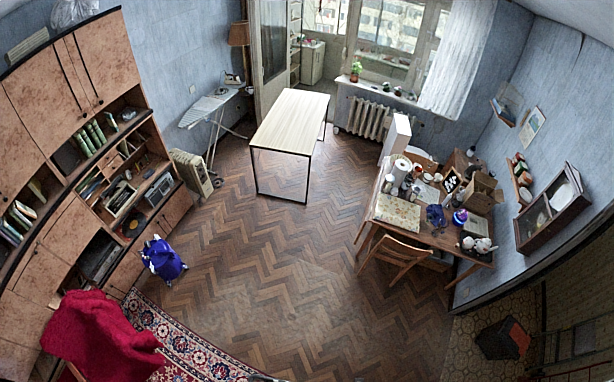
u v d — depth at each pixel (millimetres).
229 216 2599
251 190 2831
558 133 968
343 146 3364
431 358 1660
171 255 1900
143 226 1947
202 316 1917
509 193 1580
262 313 1976
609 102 418
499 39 1545
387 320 1931
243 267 2245
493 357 1450
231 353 1731
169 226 2340
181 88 2272
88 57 915
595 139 580
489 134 2236
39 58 605
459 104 2199
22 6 408
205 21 2078
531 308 1784
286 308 2014
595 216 549
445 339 1758
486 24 1395
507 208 1557
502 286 1273
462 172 2046
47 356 965
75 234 1242
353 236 2485
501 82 1691
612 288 710
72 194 1158
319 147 3331
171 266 1936
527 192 1252
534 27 1144
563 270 1616
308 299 2071
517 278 1134
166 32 1720
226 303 2014
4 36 405
